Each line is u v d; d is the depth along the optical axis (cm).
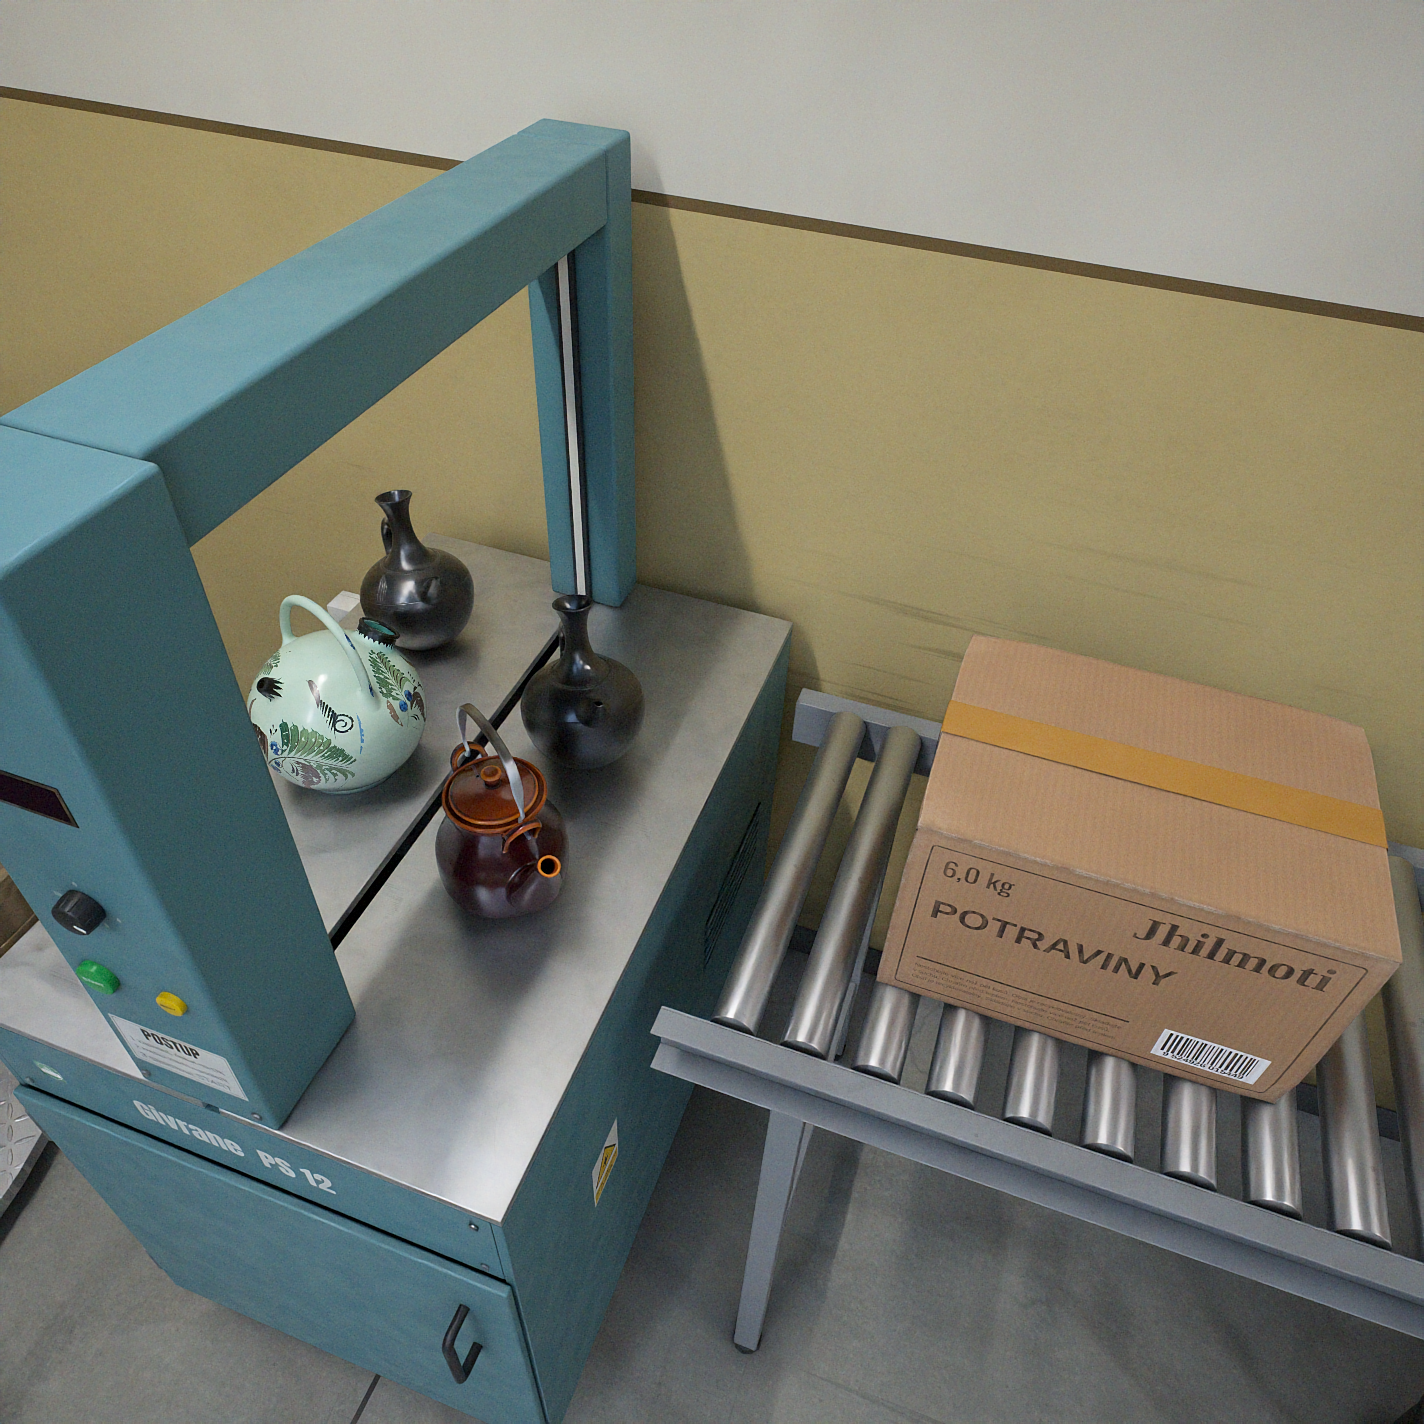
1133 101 104.8
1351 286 108.7
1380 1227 94.8
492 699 140.0
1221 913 88.5
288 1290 131.0
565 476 142.7
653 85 118.7
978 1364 161.9
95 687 62.9
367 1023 105.1
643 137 122.7
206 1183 111.3
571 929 114.2
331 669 117.4
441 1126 97.8
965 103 109.7
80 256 161.9
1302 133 101.9
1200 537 131.2
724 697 142.2
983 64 107.0
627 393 136.4
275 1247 119.1
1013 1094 103.3
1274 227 107.6
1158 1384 161.0
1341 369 113.9
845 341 130.3
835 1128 107.6
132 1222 135.9
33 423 66.0
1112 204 111.1
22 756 65.6
